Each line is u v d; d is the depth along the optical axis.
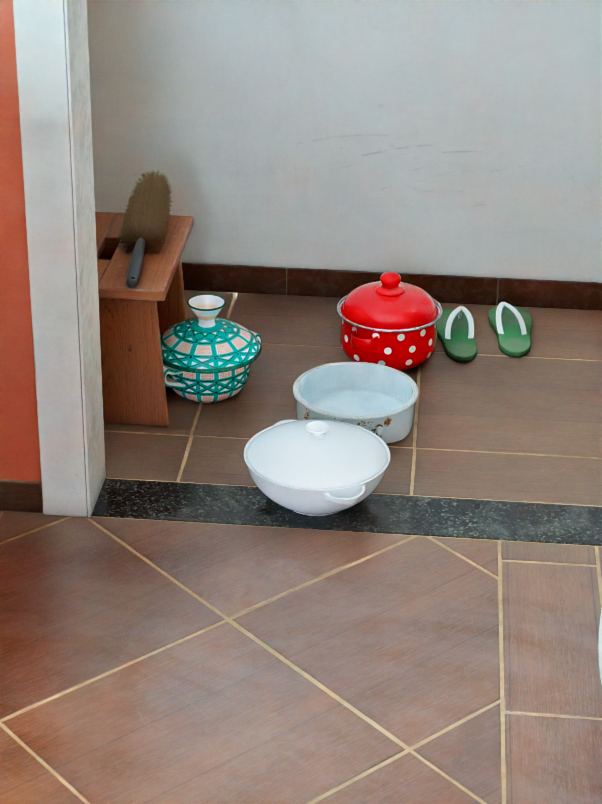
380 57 3.732
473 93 3.749
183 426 3.429
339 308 3.673
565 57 3.697
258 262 3.967
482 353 3.737
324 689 2.689
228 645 2.785
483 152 3.805
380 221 3.897
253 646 2.784
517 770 2.524
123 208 3.938
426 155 3.820
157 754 2.544
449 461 3.321
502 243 3.895
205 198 3.910
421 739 2.584
